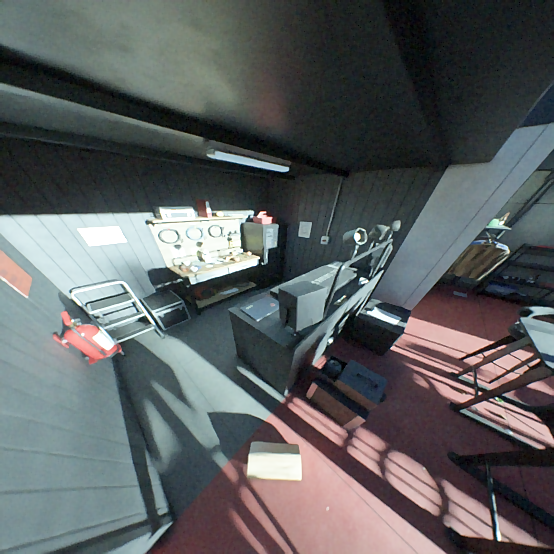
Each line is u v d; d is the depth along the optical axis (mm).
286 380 1297
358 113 667
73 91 547
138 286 2152
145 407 1394
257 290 3247
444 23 328
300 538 873
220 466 1100
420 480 1069
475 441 1254
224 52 408
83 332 1054
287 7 309
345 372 1203
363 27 289
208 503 965
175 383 1581
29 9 326
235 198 2486
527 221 2720
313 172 2055
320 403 1384
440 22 326
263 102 613
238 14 323
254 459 1071
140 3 310
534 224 2691
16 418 524
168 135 972
